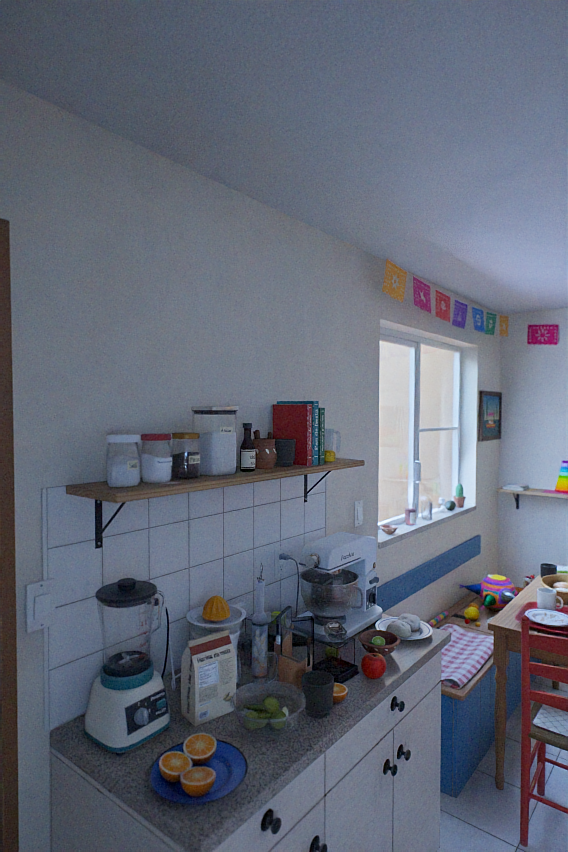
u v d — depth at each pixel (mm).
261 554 1921
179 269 1599
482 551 3821
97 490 1246
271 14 994
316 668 1585
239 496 1823
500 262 2622
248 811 1072
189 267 1629
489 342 3823
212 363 1714
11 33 1048
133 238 1470
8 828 1243
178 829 1013
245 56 1110
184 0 961
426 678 1830
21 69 1156
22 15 1000
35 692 1289
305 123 1364
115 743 1212
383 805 1604
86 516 1376
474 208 1929
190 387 1644
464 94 1241
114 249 1425
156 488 1283
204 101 1269
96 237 1383
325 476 2060
